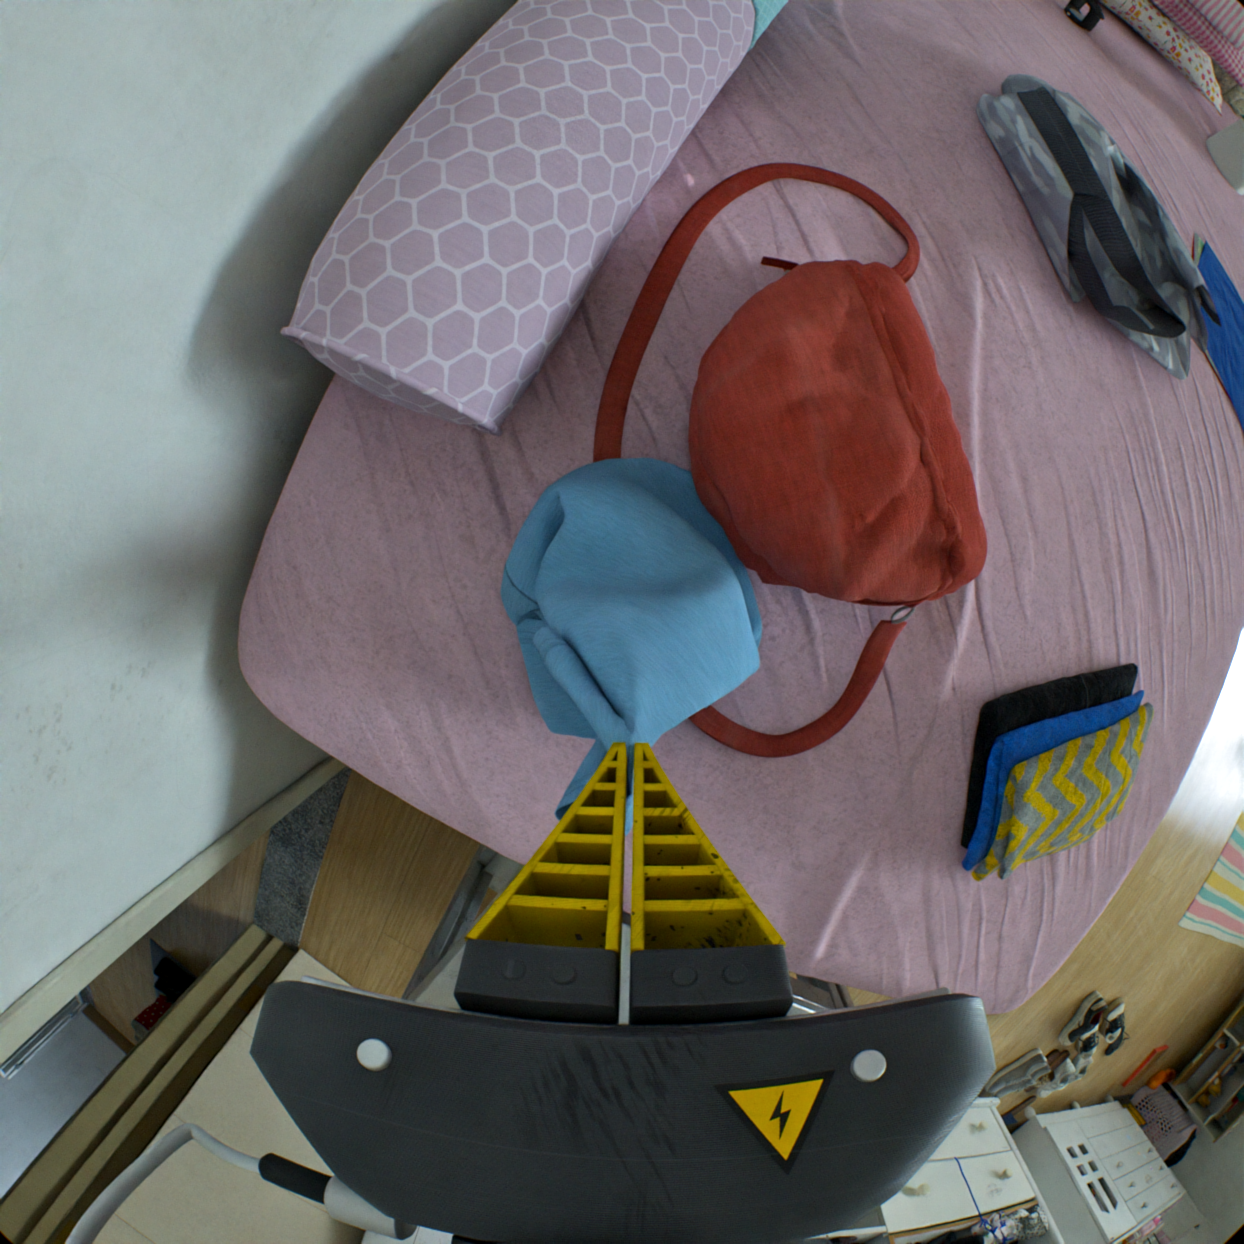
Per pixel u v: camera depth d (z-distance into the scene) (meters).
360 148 0.251
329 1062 0.057
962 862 0.367
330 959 1.084
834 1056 0.060
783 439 0.255
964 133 0.288
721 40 0.210
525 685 0.374
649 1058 0.063
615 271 0.331
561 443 0.350
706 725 0.367
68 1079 0.866
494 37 0.182
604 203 0.238
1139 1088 1.191
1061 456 0.333
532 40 0.176
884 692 0.364
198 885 0.487
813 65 0.289
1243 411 0.294
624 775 0.141
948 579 0.268
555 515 0.325
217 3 0.079
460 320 0.225
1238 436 0.303
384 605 0.369
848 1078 0.056
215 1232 0.281
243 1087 0.631
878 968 0.398
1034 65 0.253
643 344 0.336
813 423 0.249
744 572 0.354
